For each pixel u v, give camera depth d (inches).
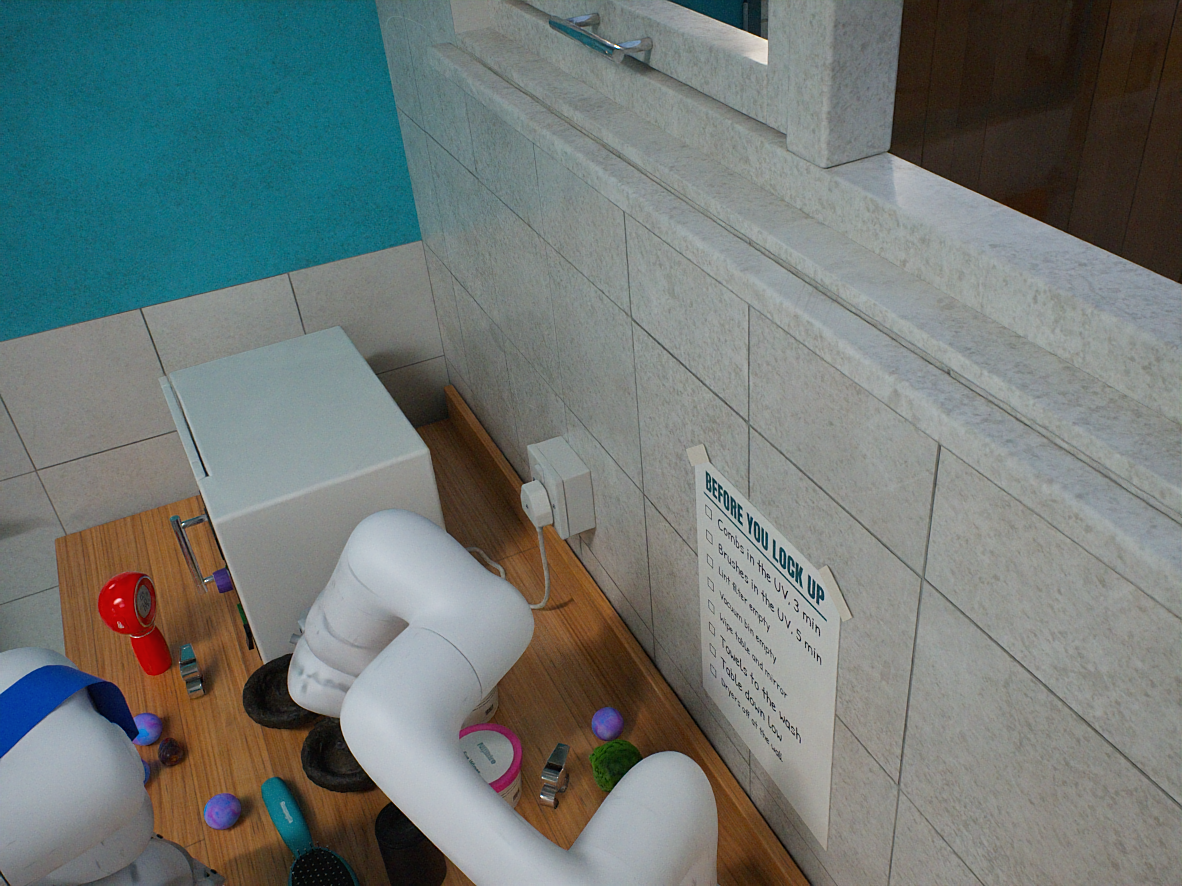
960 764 27.39
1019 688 24.14
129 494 64.08
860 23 25.88
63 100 52.64
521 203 45.18
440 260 61.58
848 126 27.21
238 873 43.67
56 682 27.15
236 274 60.35
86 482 62.58
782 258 27.46
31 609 65.03
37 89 51.96
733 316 30.90
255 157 57.73
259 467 49.70
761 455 32.03
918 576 26.38
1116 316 20.63
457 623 31.79
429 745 29.44
